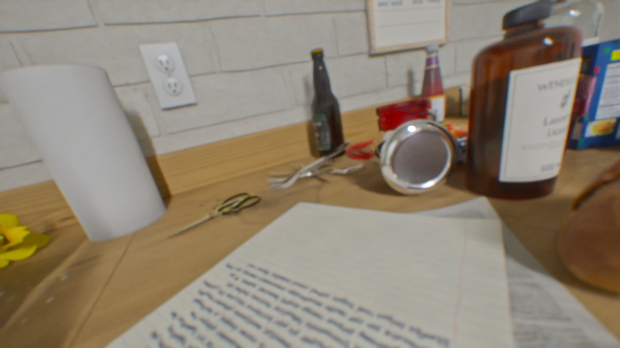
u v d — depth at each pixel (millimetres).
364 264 183
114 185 324
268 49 524
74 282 245
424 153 259
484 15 768
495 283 144
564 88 189
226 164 526
